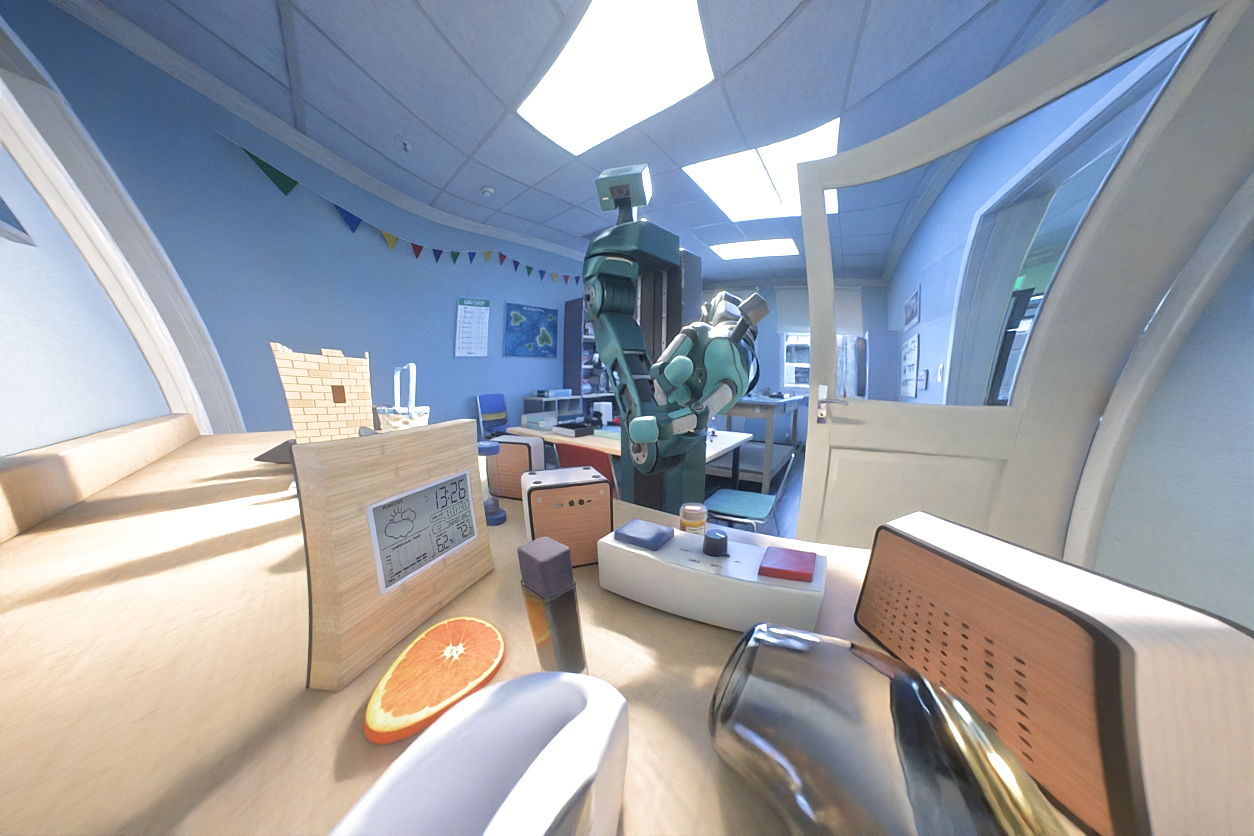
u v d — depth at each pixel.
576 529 0.331
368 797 0.090
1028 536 0.970
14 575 0.316
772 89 1.466
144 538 0.351
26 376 0.551
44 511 0.416
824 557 0.242
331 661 0.163
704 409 0.305
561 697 0.120
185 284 1.733
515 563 0.326
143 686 0.193
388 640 0.180
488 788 0.106
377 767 0.135
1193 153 0.841
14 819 0.157
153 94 1.746
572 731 0.096
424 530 0.216
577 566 0.334
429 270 2.612
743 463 3.664
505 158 1.963
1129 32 0.871
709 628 0.240
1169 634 0.128
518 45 1.321
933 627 0.161
